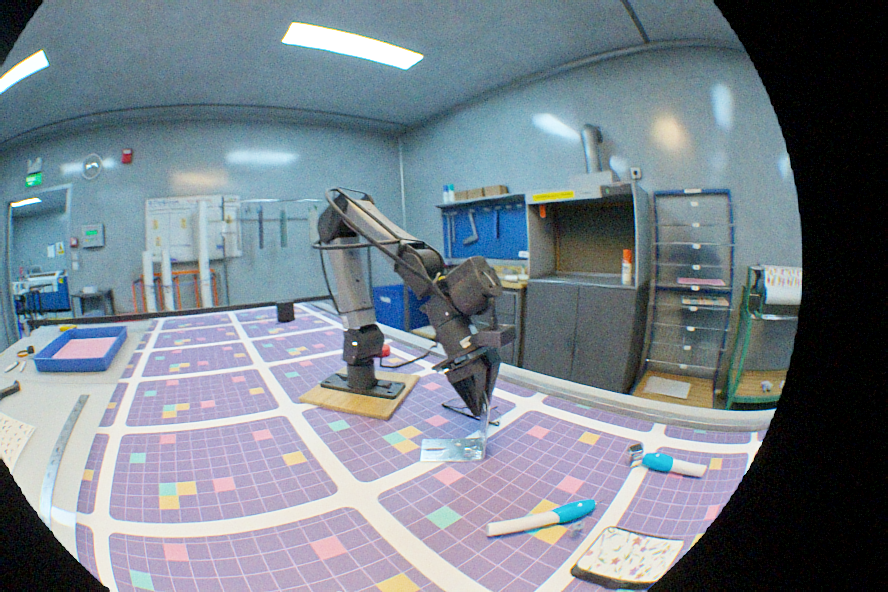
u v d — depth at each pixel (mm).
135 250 2806
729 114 865
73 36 833
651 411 376
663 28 1035
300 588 179
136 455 353
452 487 359
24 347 608
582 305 1864
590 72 2019
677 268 1622
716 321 1253
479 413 458
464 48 2230
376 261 4438
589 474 306
